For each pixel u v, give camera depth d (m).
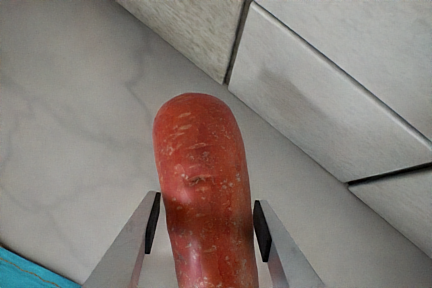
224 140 0.140
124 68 0.237
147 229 0.126
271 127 0.235
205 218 0.133
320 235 0.223
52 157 0.223
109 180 0.222
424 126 0.125
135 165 0.225
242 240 0.137
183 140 0.137
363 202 0.229
